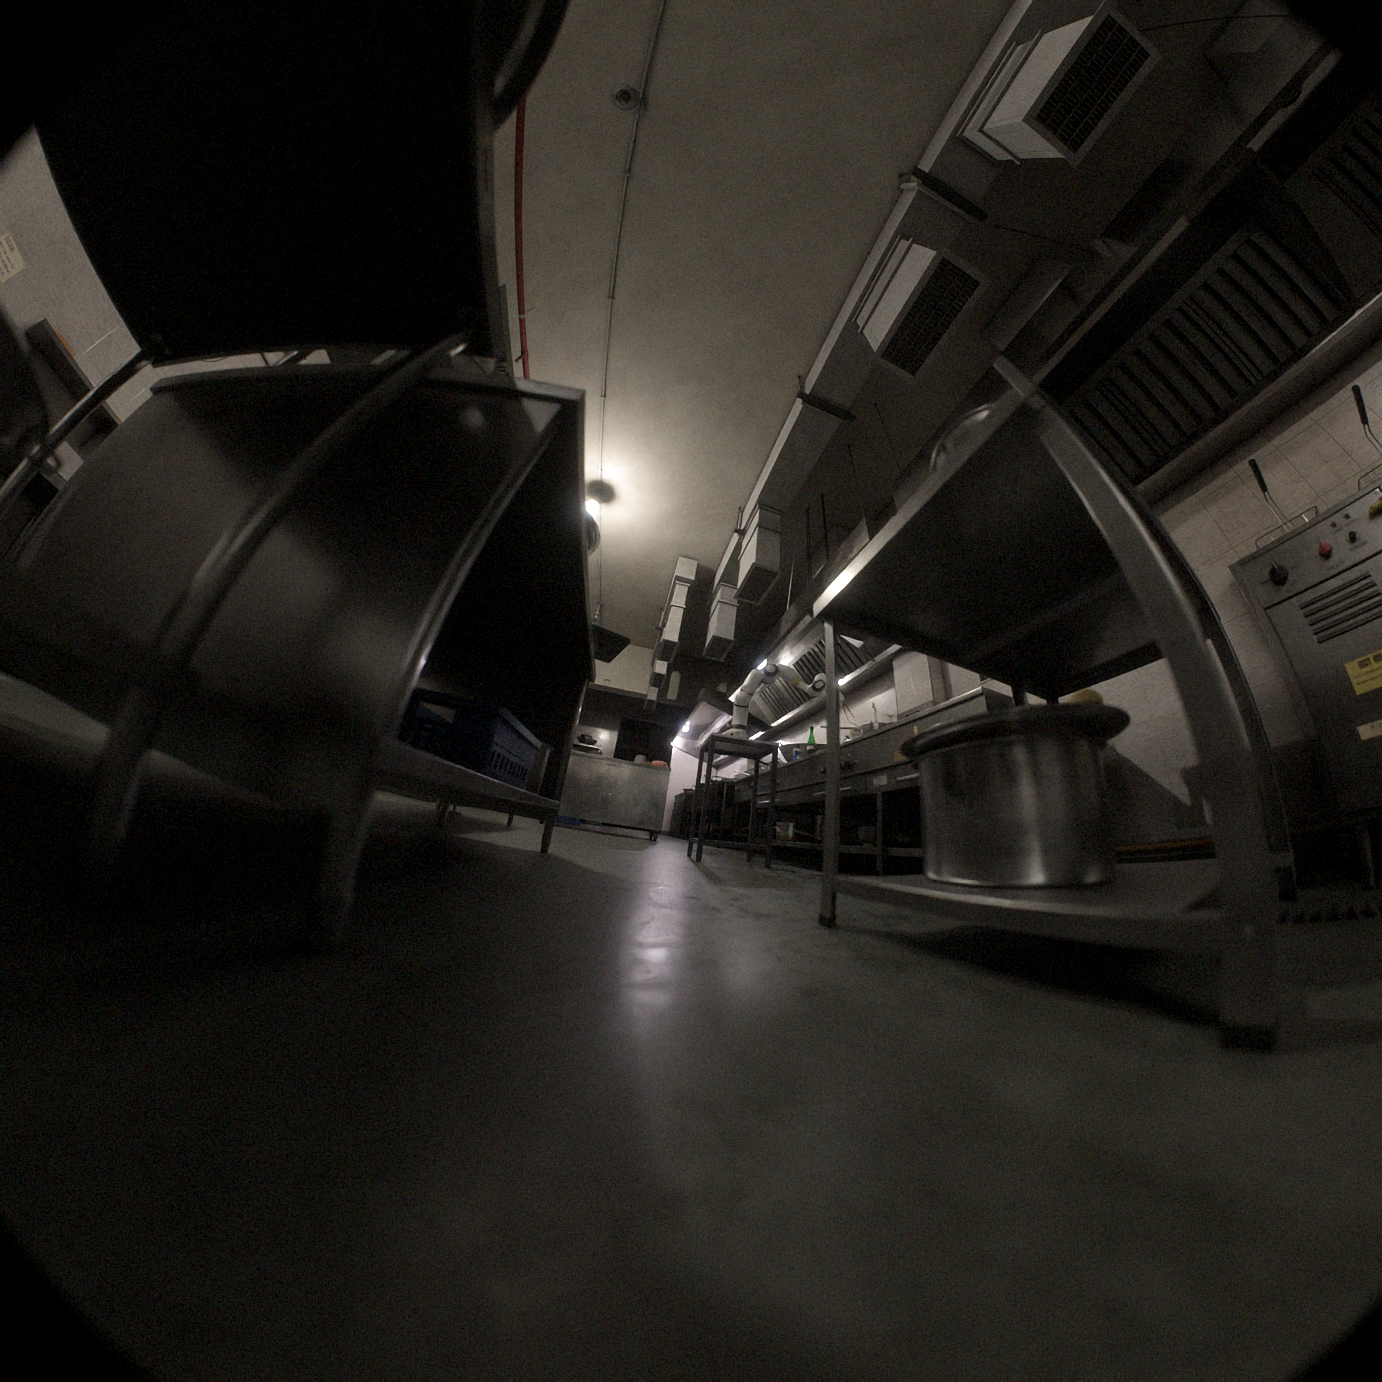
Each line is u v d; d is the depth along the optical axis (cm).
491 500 38.8
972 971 38.2
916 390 216.4
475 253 28.0
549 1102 13.9
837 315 178.5
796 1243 6.8
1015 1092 14.3
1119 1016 19.4
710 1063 20.5
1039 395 37.6
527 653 150.2
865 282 139.4
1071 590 74.4
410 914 36.0
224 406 28.8
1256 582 44.3
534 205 115.8
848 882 64.8
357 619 29.1
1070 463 33.5
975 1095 15.0
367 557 31.4
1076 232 86.9
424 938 30.9
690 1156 11.7
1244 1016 9.5
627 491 344.9
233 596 24.3
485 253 28.7
